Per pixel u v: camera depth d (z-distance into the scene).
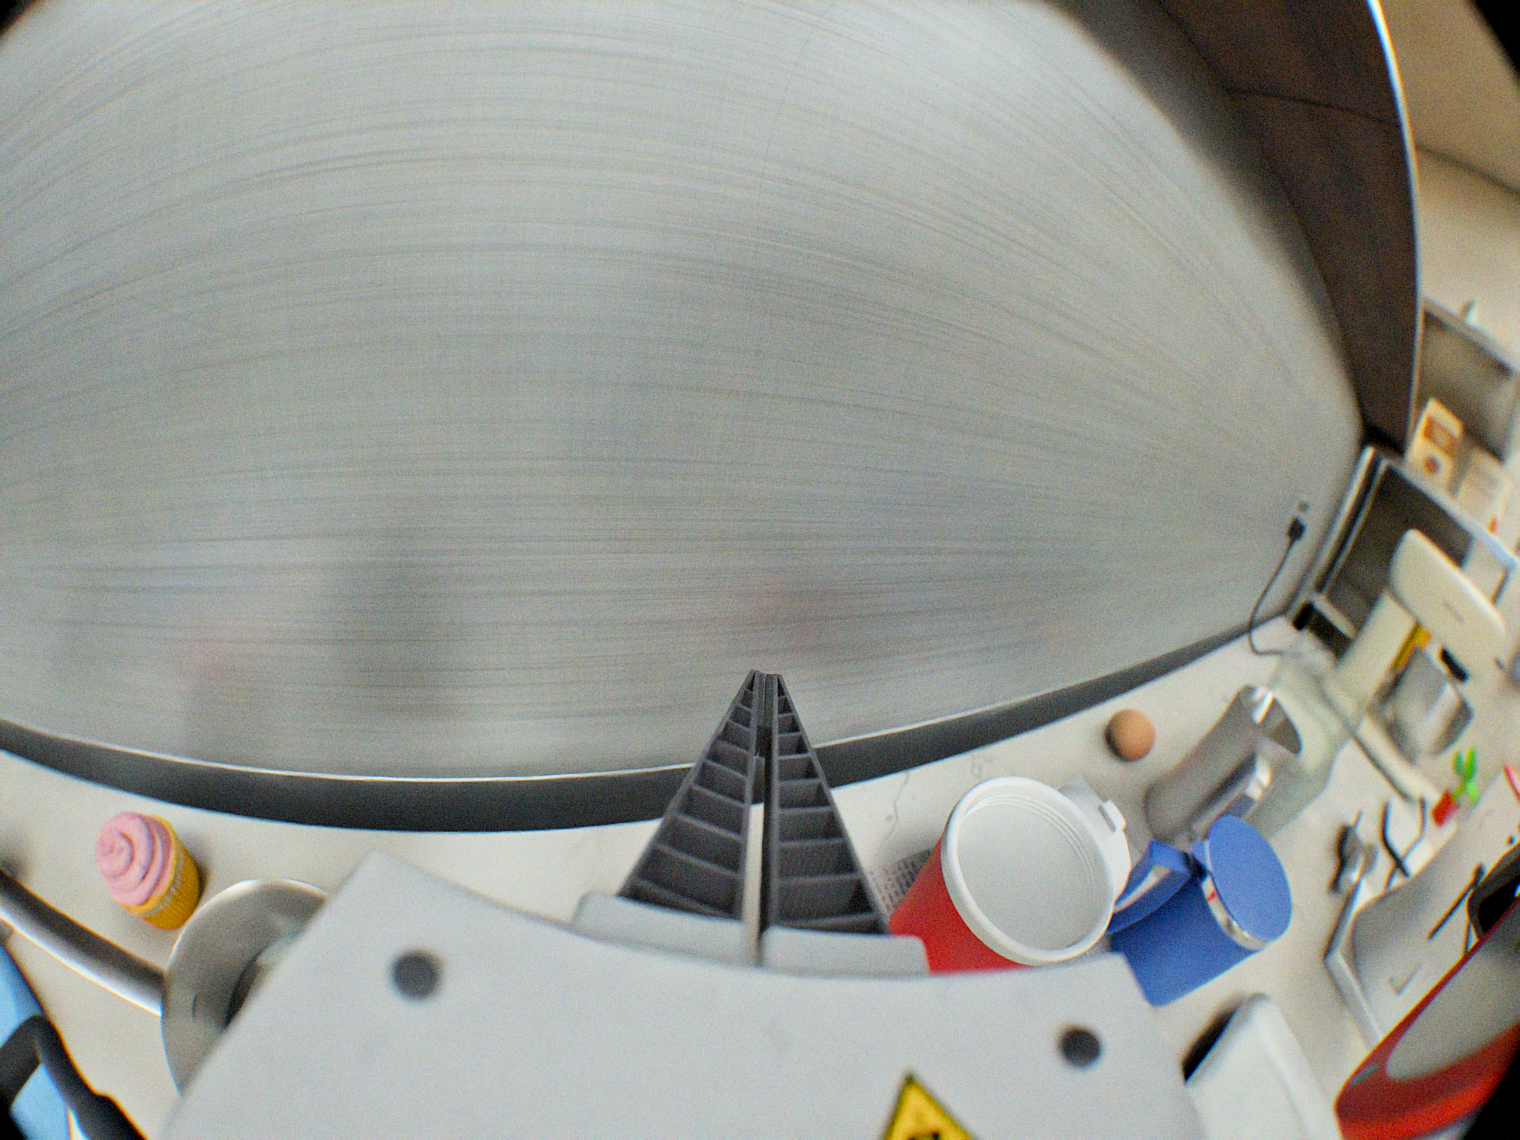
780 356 0.179
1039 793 0.209
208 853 0.157
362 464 0.150
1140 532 0.325
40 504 0.077
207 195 0.077
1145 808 0.322
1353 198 0.118
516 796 0.268
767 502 0.212
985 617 0.306
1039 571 0.301
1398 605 0.376
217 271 0.092
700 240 0.149
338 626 0.177
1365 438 0.605
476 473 0.167
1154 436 0.272
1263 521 0.448
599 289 0.148
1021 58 0.128
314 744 0.204
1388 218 0.098
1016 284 0.187
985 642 0.322
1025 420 0.229
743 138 0.133
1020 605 0.313
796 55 0.119
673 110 0.122
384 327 0.130
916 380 0.200
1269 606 0.717
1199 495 0.336
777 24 0.111
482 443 0.162
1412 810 0.265
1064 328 0.206
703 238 0.149
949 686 0.337
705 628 0.239
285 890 0.128
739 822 0.102
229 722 0.178
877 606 0.267
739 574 0.227
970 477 0.238
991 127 0.145
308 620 0.171
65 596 0.101
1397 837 0.220
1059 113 0.144
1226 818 0.195
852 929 0.076
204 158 0.069
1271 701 0.263
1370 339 0.259
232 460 0.126
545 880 0.232
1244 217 0.193
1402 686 0.354
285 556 0.153
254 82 0.064
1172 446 0.285
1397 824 0.236
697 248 0.150
